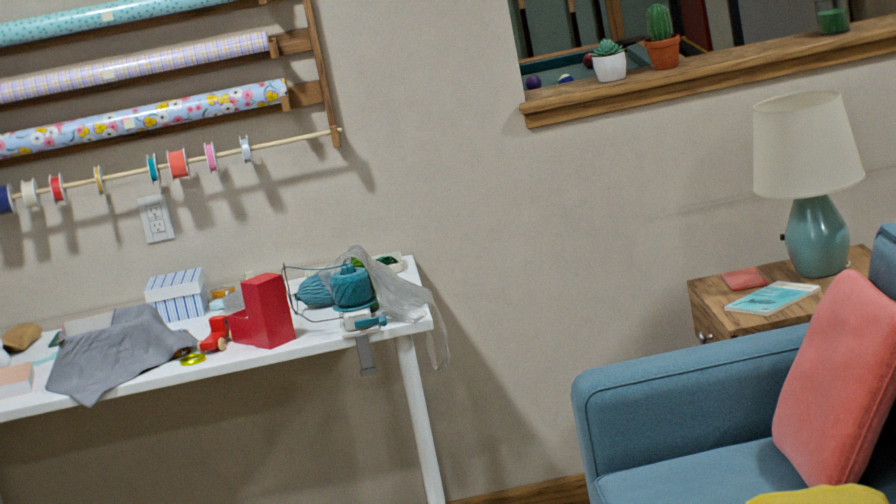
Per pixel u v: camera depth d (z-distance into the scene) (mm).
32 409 4156
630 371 4104
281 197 4726
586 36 8572
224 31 4618
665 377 4081
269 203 4726
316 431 4875
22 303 4725
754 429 4110
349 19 4640
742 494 3813
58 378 4238
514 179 4772
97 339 4254
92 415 4808
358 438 4890
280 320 4214
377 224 4765
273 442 4870
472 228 4791
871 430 3632
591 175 4789
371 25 4649
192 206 4709
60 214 4683
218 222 4725
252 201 4721
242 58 4618
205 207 4713
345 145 4711
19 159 4623
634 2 8557
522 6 8427
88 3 4572
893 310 3630
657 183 4810
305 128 4692
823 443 3679
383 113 4702
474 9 4664
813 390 3790
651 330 4899
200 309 4578
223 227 4729
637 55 6775
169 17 4579
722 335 4395
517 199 4785
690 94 4754
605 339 4893
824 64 4768
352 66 4667
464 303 4834
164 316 4578
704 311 4569
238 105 4573
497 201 4781
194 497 4884
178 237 4724
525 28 8451
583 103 4732
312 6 4624
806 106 4607
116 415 4814
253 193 4717
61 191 4557
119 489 4859
